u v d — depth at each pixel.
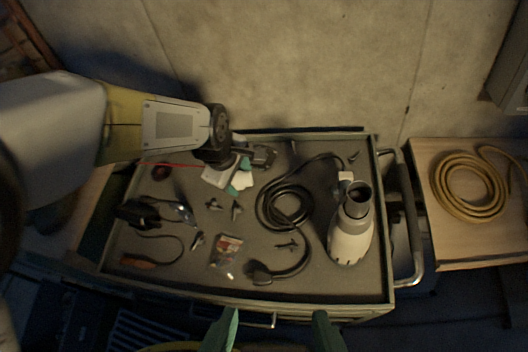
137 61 0.614
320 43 0.548
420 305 1.107
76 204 0.622
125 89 0.191
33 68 0.553
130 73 0.646
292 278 0.494
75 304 0.917
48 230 0.553
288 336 1.127
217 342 0.153
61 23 0.513
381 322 1.097
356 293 0.468
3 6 0.453
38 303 0.940
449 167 0.652
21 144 0.103
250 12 0.502
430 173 0.666
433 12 0.449
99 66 0.627
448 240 0.549
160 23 0.527
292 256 0.534
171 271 0.545
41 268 0.886
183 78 0.655
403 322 1.076
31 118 0.107
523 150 0.652
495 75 0.512
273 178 0.661
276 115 0.739
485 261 0.487
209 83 0.664
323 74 0.614
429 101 0.636
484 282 1.094
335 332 0.171
